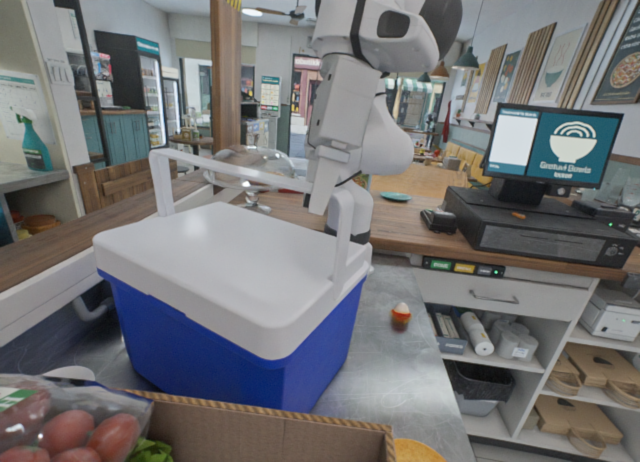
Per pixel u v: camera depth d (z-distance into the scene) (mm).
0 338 409
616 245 929
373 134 693
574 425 1336
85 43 1767
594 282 1006
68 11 4412
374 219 1155
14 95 1411
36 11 1322
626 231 1109
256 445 222
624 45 2361
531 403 1228
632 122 2202
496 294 1040
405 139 703
